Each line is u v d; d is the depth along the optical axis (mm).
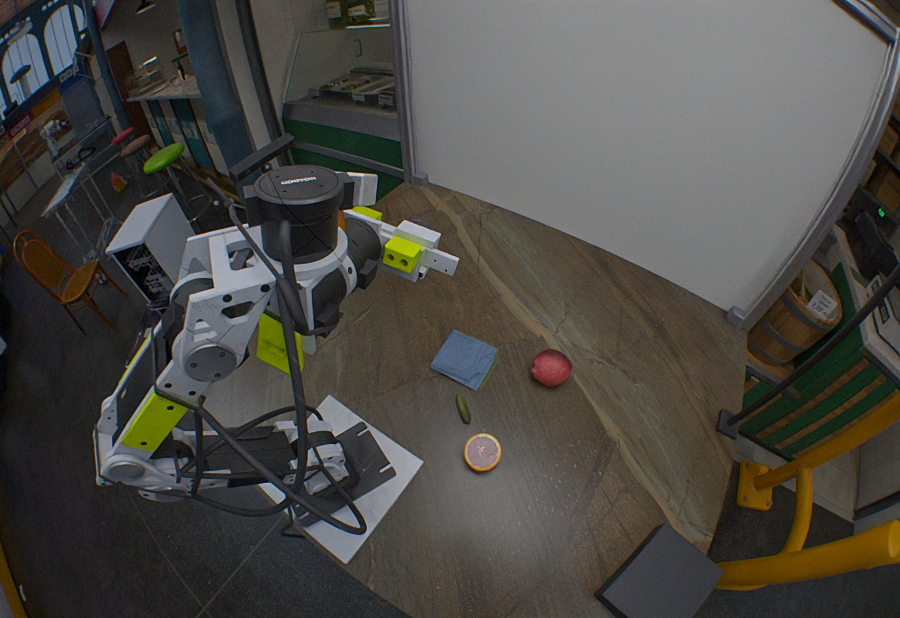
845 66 237
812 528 900
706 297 851
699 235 751
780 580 380
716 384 695
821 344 860
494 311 837
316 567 1043
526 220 1050
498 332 800
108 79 2526
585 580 472
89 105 5133
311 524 526
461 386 719
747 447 1257
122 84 2769
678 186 704
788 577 359
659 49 506
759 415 1100
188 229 1739
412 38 789
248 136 1572
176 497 283
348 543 513
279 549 1072
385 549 519
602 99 669
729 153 566
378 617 937
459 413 683
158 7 2480
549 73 691
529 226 1032
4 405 1165
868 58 175
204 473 292
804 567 326
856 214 1575
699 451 601
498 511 563
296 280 208
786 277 615
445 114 940
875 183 1189
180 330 194
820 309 734
